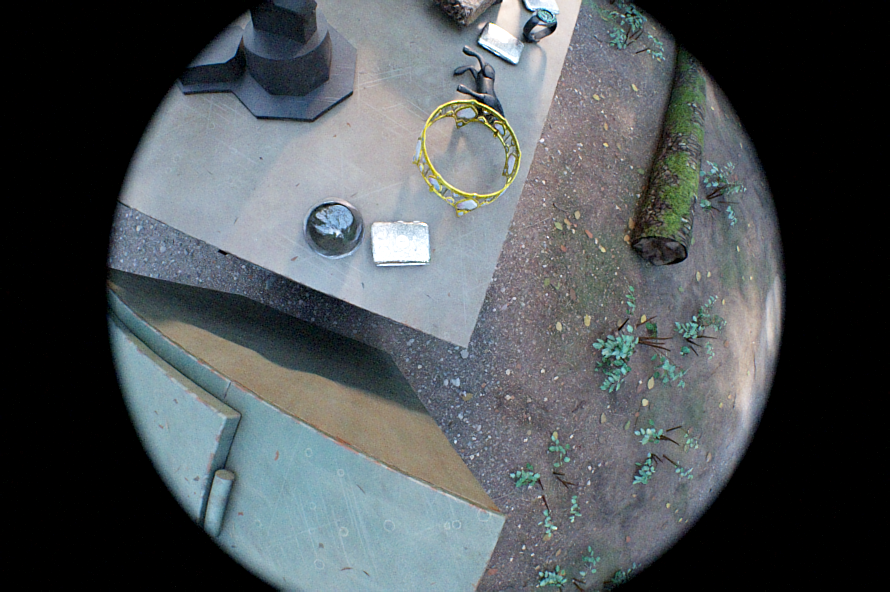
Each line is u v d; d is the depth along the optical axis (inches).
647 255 70.65
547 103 22.16
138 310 12.89
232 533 9.27
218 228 15.35
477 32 21.06
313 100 16.95
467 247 19.27
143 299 15.30
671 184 66.32
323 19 14.60
